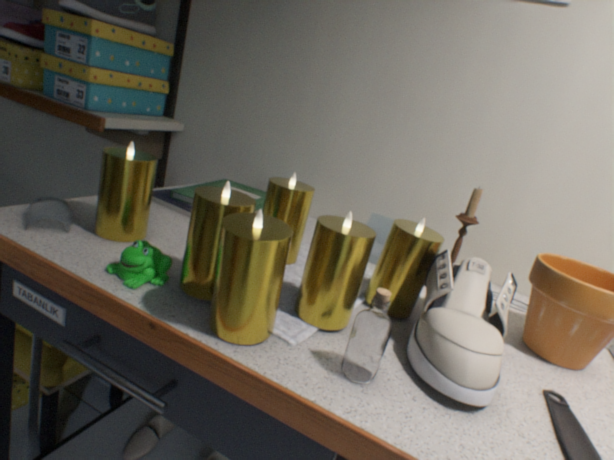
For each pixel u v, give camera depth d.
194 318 0.498
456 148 0.876
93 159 1.315
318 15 0.948
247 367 0.437
